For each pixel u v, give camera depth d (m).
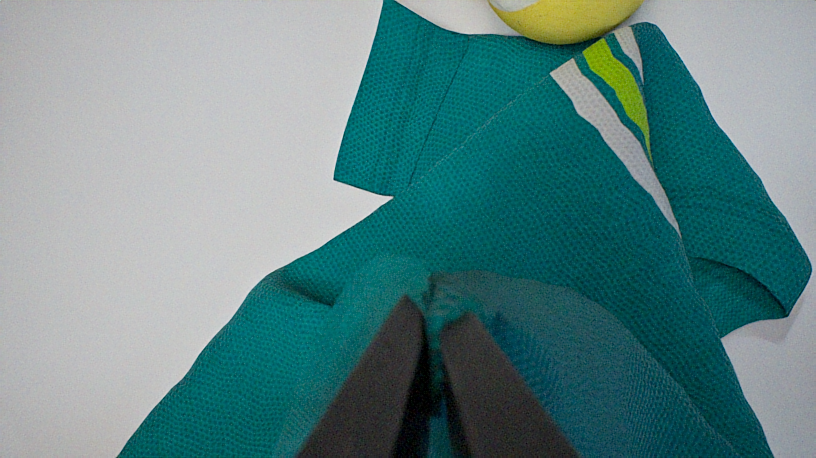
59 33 0.310
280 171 0.280
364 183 0.271
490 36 0.264
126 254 0.282
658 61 0.249
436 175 0.251
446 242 0.249
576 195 0.235
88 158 0.294
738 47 0.262
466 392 0.071
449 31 0.269
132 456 0.247
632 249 0.234
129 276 0.280
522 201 0.242
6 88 0.308
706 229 0.242
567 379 0.128
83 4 0.311
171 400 0.250
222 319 0.270
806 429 0.231
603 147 0.229
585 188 0.234
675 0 0.270
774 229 0.233
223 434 0.246
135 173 0.289
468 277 0.114
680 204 0.246
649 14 0.270
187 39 0.299
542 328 0.123
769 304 0.235
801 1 0.262
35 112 0.303
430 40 0.273
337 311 0.112
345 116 0.280
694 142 0.246
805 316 0.239
